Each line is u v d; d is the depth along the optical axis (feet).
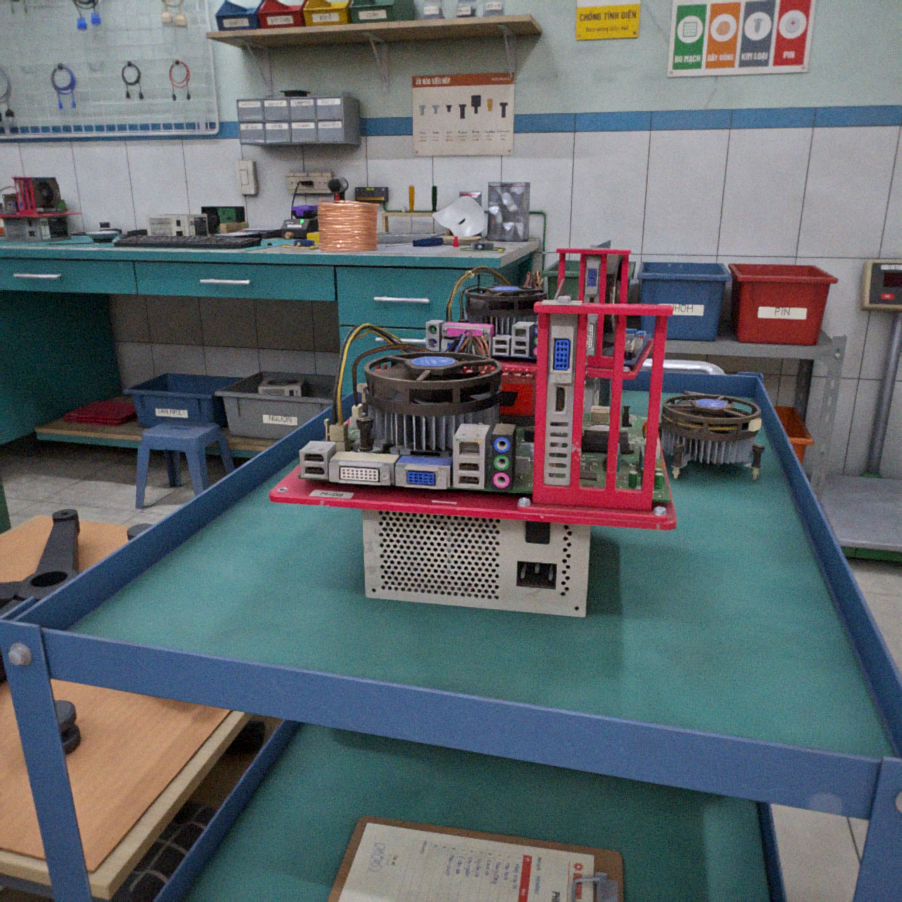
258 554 2.008
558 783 2.622
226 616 1.721
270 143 9.176
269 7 8.714
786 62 8.079
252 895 2.215
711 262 8.860
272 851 2.360
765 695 1.450
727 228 8.711
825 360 7.483
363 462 1.575
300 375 9.997
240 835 2.419
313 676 1.369
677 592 1.814
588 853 2.336
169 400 9.478
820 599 1.781
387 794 2.578
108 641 1.466
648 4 8.239
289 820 2.475
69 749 2.955
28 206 8.593
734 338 8.014
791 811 4.521
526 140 8.953
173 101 9.856
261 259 7.566
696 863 2.313
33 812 2.687
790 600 1.777
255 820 2.475
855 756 1.162
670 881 2.254
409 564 1.751
